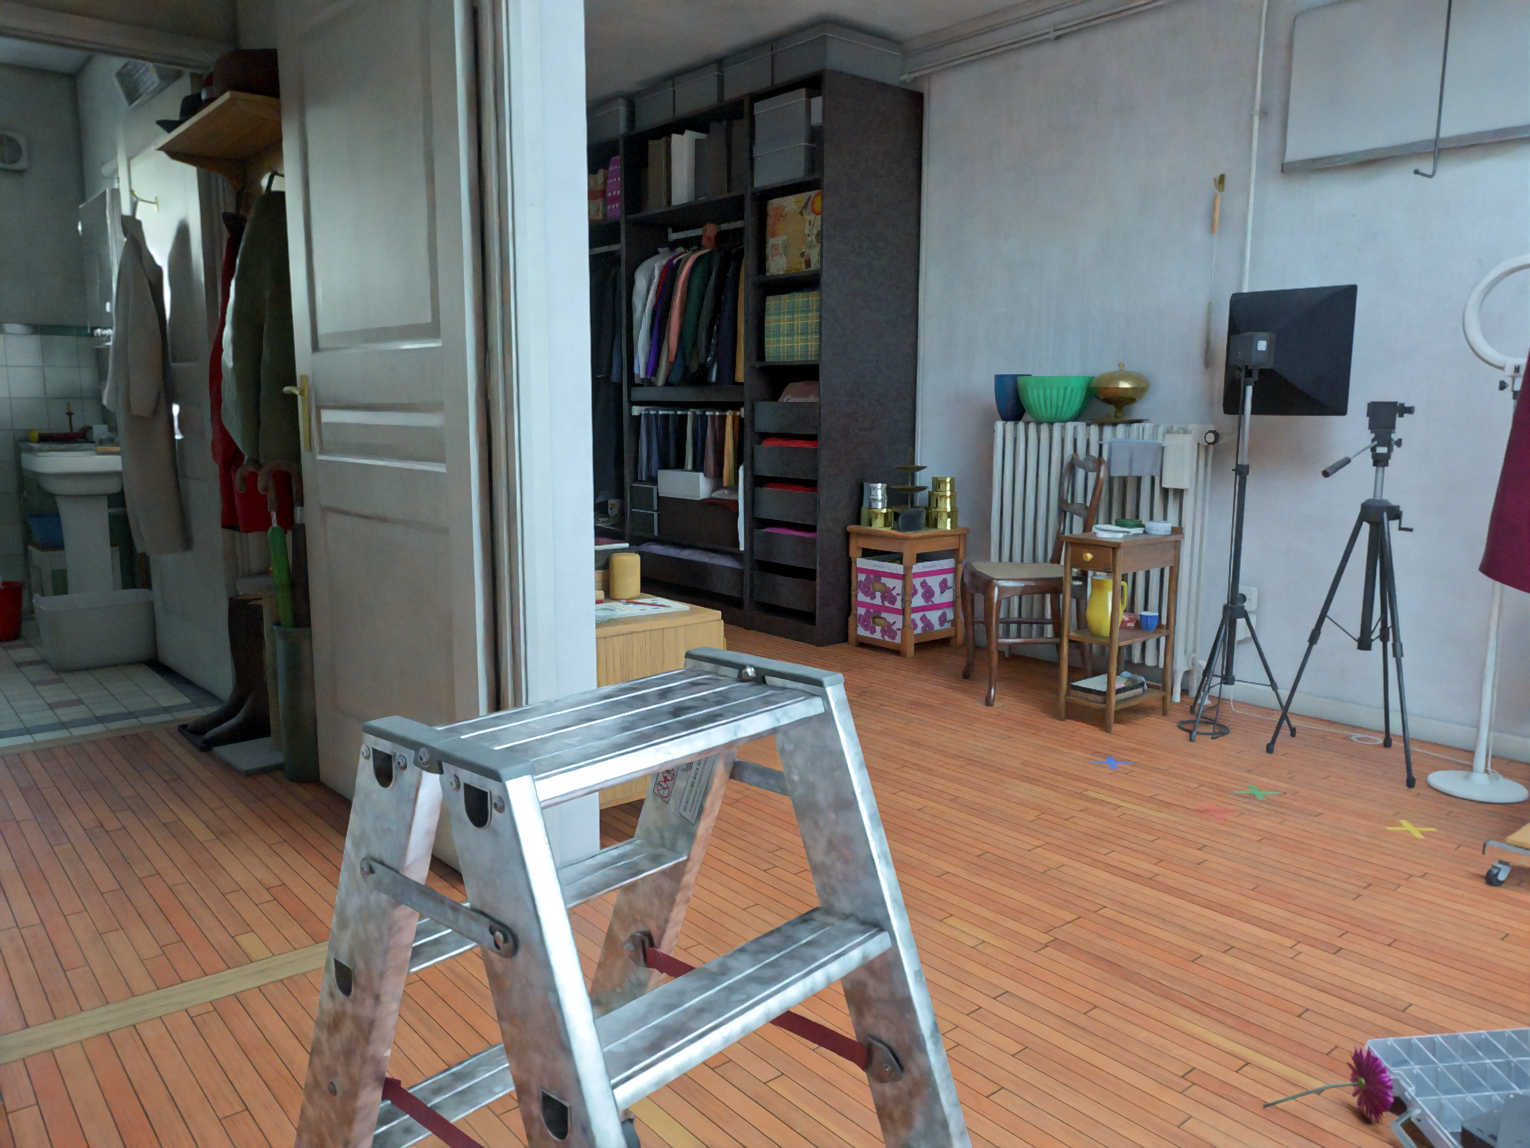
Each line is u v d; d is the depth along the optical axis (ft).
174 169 12.514
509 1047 2.936
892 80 15.821
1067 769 10.850
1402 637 11.945
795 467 16.243
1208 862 8.668
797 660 15.373
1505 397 11.012
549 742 3.259
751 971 3.451
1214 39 12.876
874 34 15.839
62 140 17.977
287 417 10.356
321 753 10.269
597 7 14.796
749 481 17.047
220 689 13.138
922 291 16.509
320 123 8.924
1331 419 12.288
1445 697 11.681
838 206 15.416
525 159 7.161
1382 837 9.181
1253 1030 6.348
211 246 12.109
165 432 13.135
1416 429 11.648
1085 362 14.571
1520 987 6.829
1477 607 11.374
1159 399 13.825
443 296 7.664
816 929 3.718
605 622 8.532
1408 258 11.552
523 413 7.382
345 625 9.575
